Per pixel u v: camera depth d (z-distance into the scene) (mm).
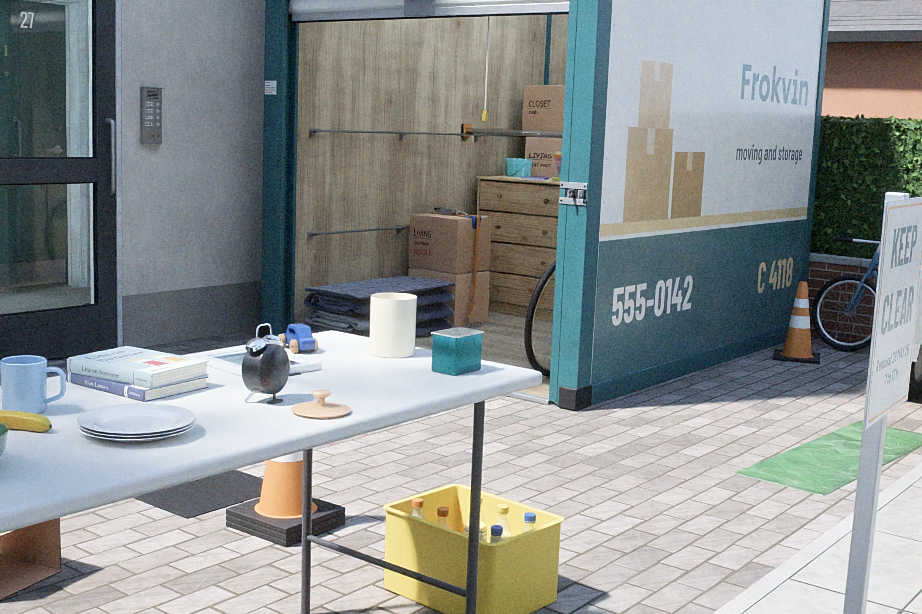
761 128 6512
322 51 6556
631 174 5396
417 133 7228
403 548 3097
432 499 3275
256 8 6609
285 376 2230
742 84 6238
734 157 6274
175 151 6287
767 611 3112
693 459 4550
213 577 3193
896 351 2343
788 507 3999
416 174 7360
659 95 5513
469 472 4262
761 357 6689
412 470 4258
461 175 7733
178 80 6239
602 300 5332
